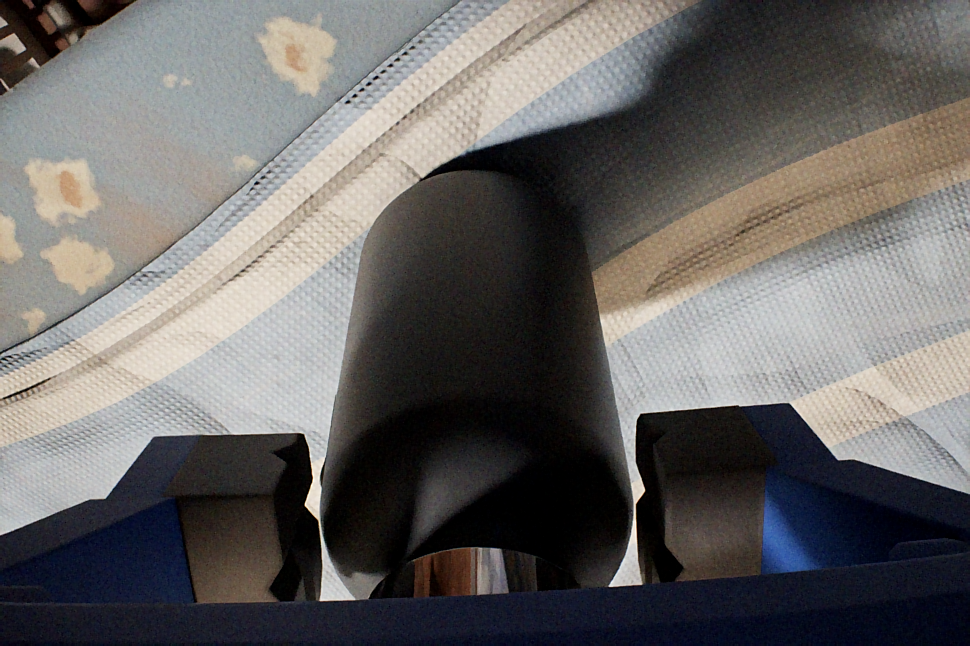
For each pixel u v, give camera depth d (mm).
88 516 77
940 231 148
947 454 173
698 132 138
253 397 162
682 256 150
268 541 83
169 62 133
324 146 139
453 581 84
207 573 84
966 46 131
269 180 141
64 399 162
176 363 159
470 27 130
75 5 986
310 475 99
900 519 70
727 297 154
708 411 94
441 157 140
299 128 139
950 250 150
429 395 97
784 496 80
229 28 130
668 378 162
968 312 156
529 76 133
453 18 129
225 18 129
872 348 160
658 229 147
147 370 159
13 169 141
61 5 961
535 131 138
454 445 93
